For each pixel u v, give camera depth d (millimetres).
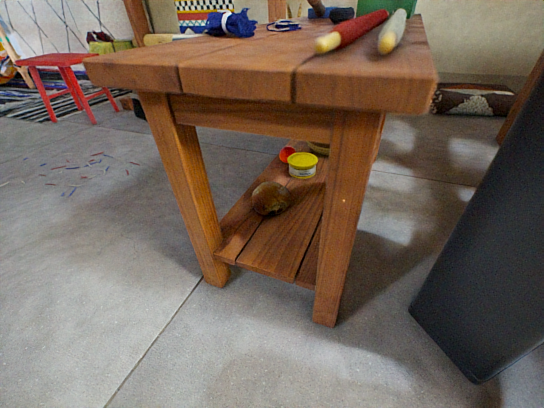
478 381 453
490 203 350
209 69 259
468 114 1476
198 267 692
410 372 482
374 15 443
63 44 2873
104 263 714
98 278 675
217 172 1077
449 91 1520
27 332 568
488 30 1583
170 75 280
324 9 762
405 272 657
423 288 512
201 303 608
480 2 1525
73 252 750
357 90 219
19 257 742
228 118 336
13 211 914
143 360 515
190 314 588
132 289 645
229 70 251
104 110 1786
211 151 1232
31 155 1265
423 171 1029
